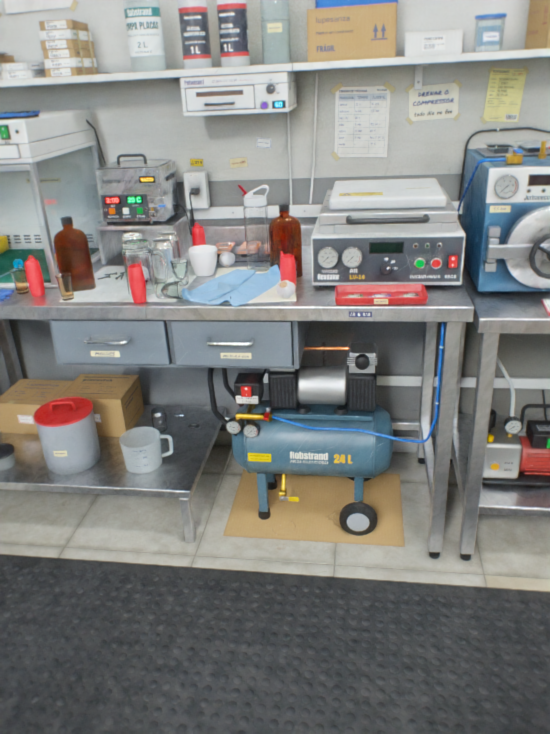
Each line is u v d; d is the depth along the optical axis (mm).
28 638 1743
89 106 2090
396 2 1693
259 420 2027
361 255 1647
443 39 1682
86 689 1589
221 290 1750
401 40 1874
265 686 1571
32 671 1645
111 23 1969
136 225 2017
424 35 1689
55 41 1803
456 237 1606
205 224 2209
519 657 1608
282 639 1697
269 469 2056
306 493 2277
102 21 1970
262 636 1709
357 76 1933
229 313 1647
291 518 2155
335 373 1960
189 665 1638
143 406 2458
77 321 1729
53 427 2015
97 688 1589
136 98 2057
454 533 2047
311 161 2063
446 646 1650
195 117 2056
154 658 1663
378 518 2132
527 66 1856
